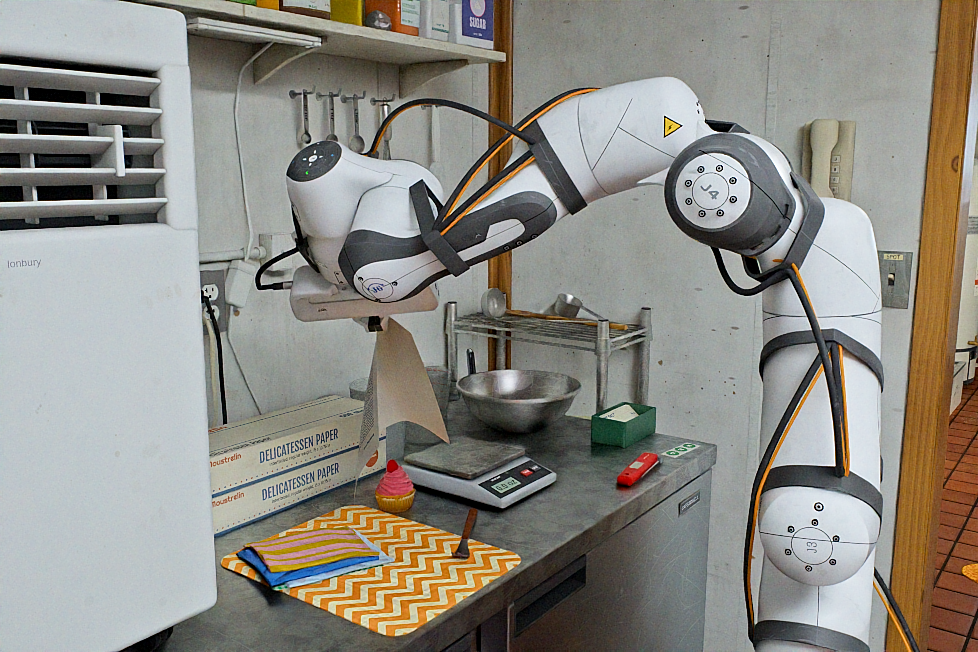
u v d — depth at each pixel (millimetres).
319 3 1503
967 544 3384
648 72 2048
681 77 2003
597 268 2200
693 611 1787
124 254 876
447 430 1867
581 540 1353
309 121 1799
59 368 835
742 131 864
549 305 2300
